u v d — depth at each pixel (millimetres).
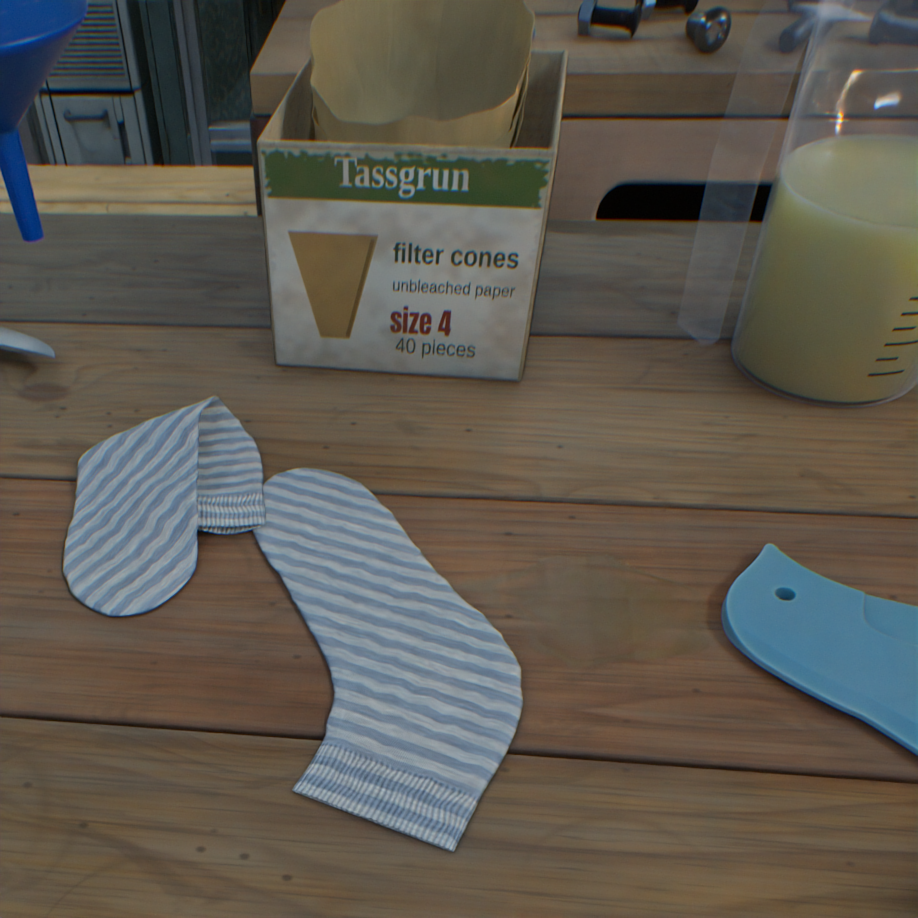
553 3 596
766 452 400
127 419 434
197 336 479
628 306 481
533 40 553
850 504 376
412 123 374
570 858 280
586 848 282
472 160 367
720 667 325
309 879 279
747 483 387
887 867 274
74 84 2361
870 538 363
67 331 487
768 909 267
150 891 279
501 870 278
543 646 332
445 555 367
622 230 534
